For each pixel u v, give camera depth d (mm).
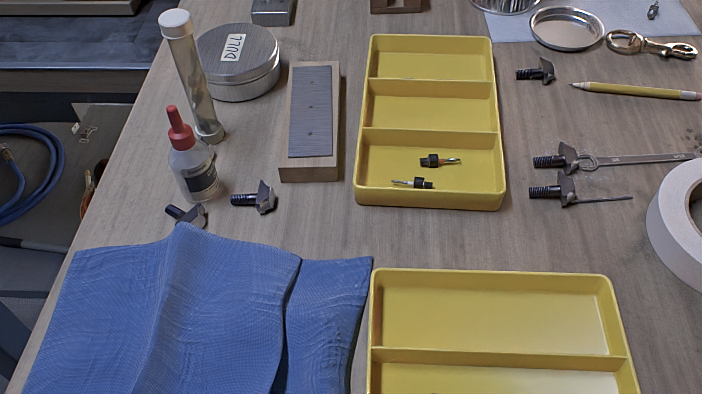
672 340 352
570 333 355
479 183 435
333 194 437
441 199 413
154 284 387
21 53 705
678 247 369
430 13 586
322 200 433
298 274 390
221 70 487
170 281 365
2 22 751
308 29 576
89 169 1409
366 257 395
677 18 564
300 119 462
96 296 386
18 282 1207
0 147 1438
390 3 586
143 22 738
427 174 443
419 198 415
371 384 337
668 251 379
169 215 430
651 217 398
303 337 351
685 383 335
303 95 481
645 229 405
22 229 1297
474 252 398
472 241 404
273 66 507
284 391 338
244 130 486
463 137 449
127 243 415
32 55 702
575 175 440
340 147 469
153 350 335
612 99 493
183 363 350
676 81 505
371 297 354
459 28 568
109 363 354
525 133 471
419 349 332
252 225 421
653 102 489
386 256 399
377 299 375
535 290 373
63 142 1474
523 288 373
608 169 442
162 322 347
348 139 474
